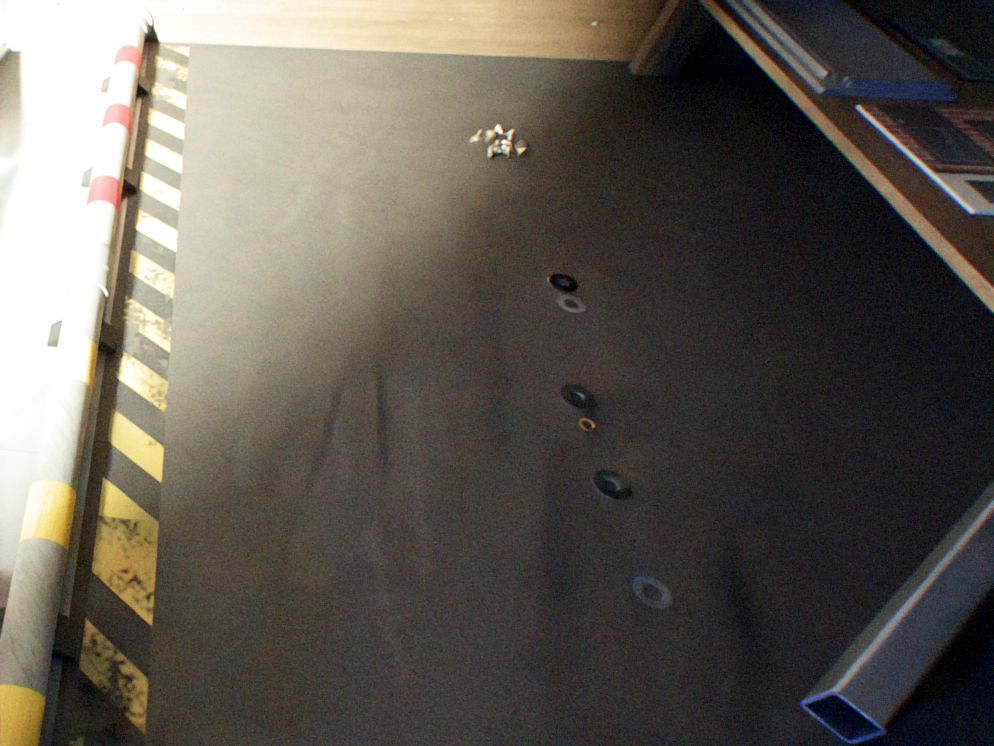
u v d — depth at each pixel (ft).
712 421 3.363
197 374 3.647
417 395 3.517
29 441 3.418
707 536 2.998
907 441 3.258
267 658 2.741
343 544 3.029
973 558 2.729
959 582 2.672
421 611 2.837
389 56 5.642
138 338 3.818
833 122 3.812
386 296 3.958
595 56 5.483
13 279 4.143
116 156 4.481
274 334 3.805
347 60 5.624
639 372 3.562
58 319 3.927
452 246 4.202
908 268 3.963
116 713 2.633
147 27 5.742
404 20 5.500
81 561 3.019
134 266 4.178
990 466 3.163
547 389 3.514
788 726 2.532
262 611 2.858
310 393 3.546
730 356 3.608
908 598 2.659
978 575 2.687
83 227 4.098
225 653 2.758
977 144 3.618
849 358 3.574
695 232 4.210
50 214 4.514
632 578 2.894
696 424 3.355
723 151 4.706
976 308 3.758
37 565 2.749
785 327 3.718
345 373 3.620
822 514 3.044
